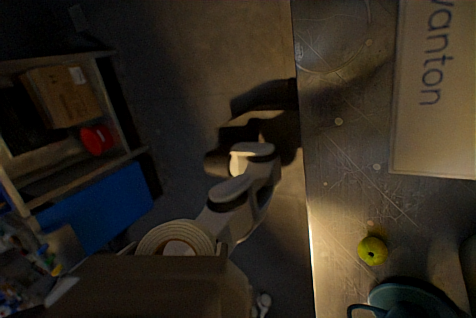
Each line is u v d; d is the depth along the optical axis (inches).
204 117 61.37
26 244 56.78
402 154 6.47
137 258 6.37
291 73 46.13
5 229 62.30
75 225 60.53
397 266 12.53
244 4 45.00
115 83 72.85
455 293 11.62
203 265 6.07
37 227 53.71
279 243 67.42
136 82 68.17
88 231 63.27
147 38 59.59
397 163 6.62
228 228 29.14
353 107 10.34
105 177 66.52
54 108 60.55
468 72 5.17
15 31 88.06
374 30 8.89
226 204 30.42
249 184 32.69
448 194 9.98
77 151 81.07
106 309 4.64
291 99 48.29
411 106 5.92
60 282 5.68
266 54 46.93
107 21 63.73
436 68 5.39
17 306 132.80
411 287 12.19
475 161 5.76
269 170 38.51
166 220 92.40
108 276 5.64
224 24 48.50
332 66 10.07
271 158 41.39
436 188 10.10
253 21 45.50
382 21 8.67
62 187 57.92
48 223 55.68
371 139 10.53
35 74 57.98
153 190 81.17
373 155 10.78
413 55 5.49
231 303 5.72
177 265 6.05
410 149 6.33
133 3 57.21
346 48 9.56
